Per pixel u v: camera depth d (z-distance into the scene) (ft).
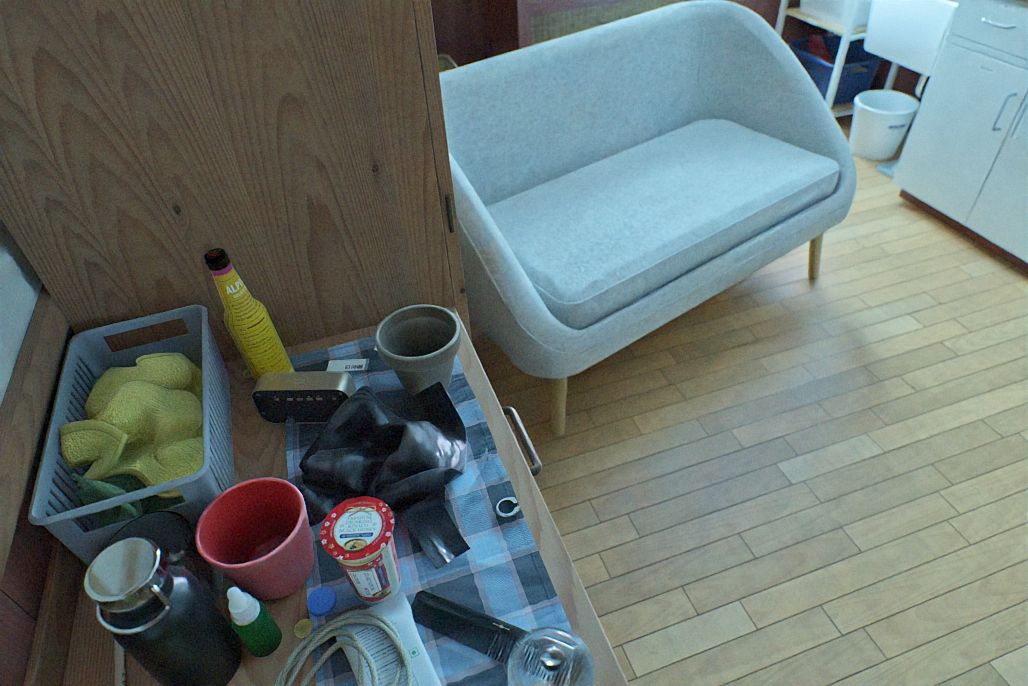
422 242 3.179
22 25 2.159
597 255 5.747
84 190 2.536
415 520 2.398
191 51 2.362
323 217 2.930
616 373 6.838
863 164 9.918
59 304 2.784
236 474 2.698
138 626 1.731
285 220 2.880
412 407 2.897
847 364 6.761
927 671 4.506
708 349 7.039
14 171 2.417
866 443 5.990
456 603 2.211
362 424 2.681
